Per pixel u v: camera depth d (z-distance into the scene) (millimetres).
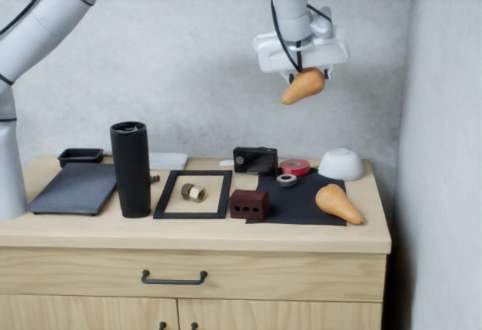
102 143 1790
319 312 1438
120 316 1470
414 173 1506
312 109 1718
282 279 1406
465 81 1060
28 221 1437
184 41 1660
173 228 1401
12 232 1389
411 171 1545
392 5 1596
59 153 1809
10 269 1431
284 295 1423
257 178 1650
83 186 1554
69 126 1774
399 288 1696
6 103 1393
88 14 1643
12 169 1413
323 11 1361
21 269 1430
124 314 1467
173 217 1438
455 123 1123
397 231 1744
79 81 1719
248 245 1361
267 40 1400
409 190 1569
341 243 1348
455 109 1124
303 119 1731
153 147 1787
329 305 1428
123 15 1640
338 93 1696
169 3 1621
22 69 1291
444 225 1194
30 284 1446
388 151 1757
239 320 1458
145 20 1642
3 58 1274
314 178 1639
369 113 1715
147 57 1682
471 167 1016
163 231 1388
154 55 1679
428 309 1326
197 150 1784
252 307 1441
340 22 1619
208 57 1674
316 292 1416
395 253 1773
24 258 1417
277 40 1397
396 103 1700
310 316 1443
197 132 1762
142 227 1406
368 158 1769
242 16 1626
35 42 1256
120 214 1465
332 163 1625
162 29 1649
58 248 1402
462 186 1069
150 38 1661
